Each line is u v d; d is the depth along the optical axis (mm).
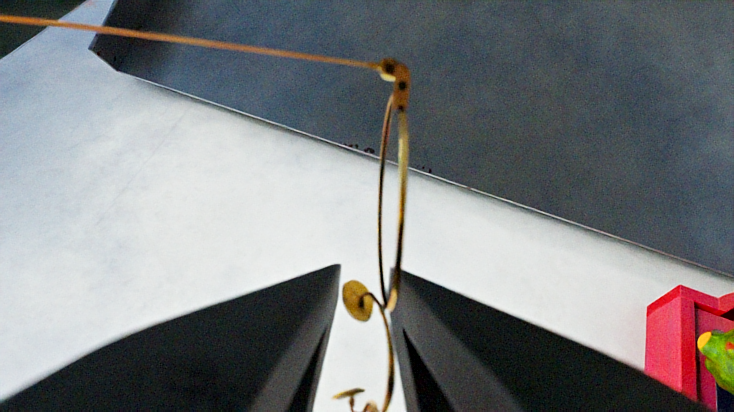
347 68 336
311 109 331
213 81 344
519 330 62
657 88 311
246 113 335
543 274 285
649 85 312
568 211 297
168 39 78
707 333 216
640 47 319
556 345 57
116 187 303
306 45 343
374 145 320
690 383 217
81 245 276
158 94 359
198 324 55
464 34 334
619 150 303
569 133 309
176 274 269
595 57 320
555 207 298
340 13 347
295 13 351
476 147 313
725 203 289
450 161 312
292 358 55
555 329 264
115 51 346
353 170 325
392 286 78
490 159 310
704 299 244
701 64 312
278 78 339
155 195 301
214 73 345
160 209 295
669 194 293
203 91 342
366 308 95
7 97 347
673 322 241
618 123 307
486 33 332
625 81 314
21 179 302
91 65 375
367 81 332
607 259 295
